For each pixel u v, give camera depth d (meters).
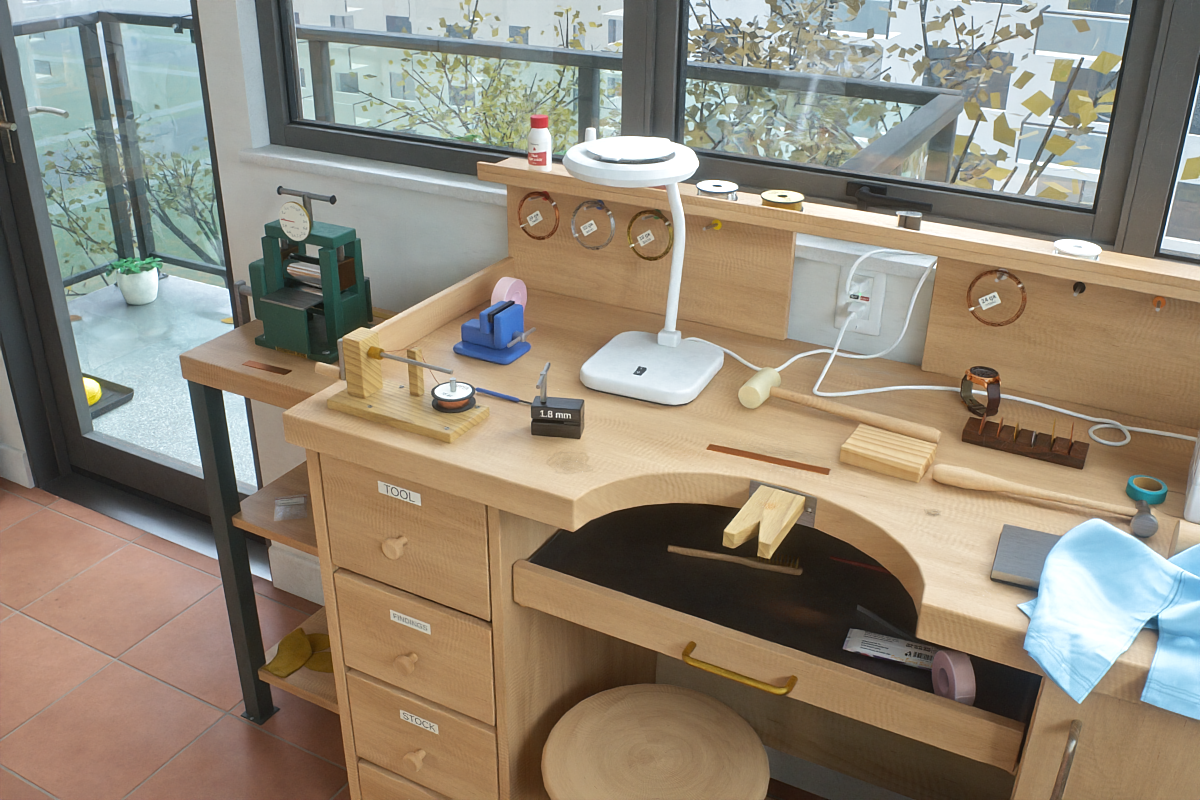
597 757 1.523
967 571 1.159
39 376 2.919
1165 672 1.013
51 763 2.100
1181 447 1.406
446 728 1.622
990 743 1.202
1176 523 1.244
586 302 1.830
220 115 2.128
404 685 1.629
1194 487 1.219
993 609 1.101
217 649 2.417
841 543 1.596
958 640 1.106
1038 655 1.039
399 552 1.474
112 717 2.218
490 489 1.336
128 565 2.693
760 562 1.533
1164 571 1.097
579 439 1.409
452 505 1.429
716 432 1.430
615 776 1.492
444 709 1.619
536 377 1.571
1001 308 1.514
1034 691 1.324
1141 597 1.089
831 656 1.371
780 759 2.072
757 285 1.679
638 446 1.395
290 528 1.982
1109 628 1.064
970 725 1.205
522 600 1.466
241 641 2.134
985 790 1.816
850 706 1.274
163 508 2.921
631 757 1.524
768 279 1.667
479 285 1.799
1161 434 1.434
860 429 1.394
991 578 1.143
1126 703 1.060
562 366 1.605
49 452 3.014
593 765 1.509
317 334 1.919
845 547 1.587
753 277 1.677
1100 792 1.113
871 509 1.267
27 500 2.956
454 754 1.638
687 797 1.459
